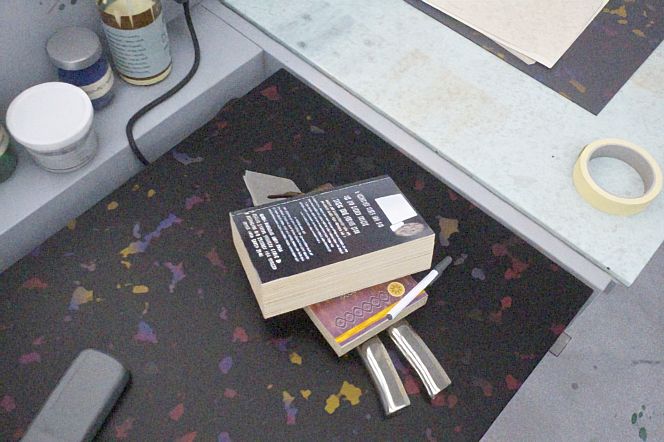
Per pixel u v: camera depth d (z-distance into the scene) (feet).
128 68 2.655
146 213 2.410
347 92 2.821
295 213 2.134
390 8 3.069
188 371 2.105
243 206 2.448
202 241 2.360
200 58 2.855
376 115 2.734
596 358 5.355
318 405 2.069
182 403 2.050
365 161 2.588
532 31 2.991
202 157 2.557
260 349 2.157
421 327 2.227
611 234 2.465
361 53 2.903
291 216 2.123
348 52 2.902
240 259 2.329
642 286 5.731
